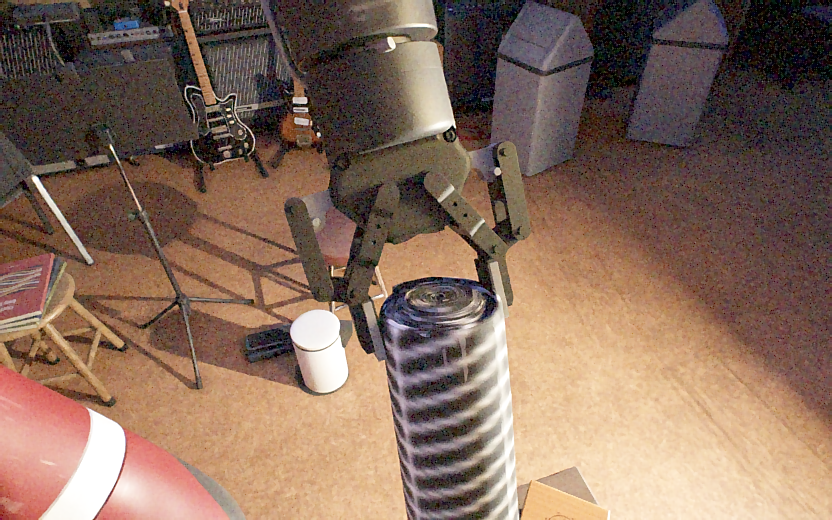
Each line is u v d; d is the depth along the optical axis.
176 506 0.391
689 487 1.568
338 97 0.253
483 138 3.233
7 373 0.332
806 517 1.496
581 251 2.402
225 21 2.793
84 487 0.340
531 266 2.335
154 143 1.566
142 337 2.082
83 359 2.006
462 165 0.290
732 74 3.877
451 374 0.269
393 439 1.717
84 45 2.752
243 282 2.310
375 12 0.239
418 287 0.315
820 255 2.335
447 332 0.264
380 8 0.239
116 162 1.510
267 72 3.033
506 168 0.296
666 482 1.581
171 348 2.035
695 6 2.595
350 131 0.256
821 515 1.500
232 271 2.367
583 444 1.683
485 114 3.481
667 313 2.099
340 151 0.265
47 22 1.225
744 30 4.294
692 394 1.811
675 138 3.052
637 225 2.536
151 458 0.396
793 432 1.694
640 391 1.827
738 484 1.571
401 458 0.317
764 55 4.139
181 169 3.062
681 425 1.723
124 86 1.366
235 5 2.757
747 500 1.535
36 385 0.349
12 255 2.501
